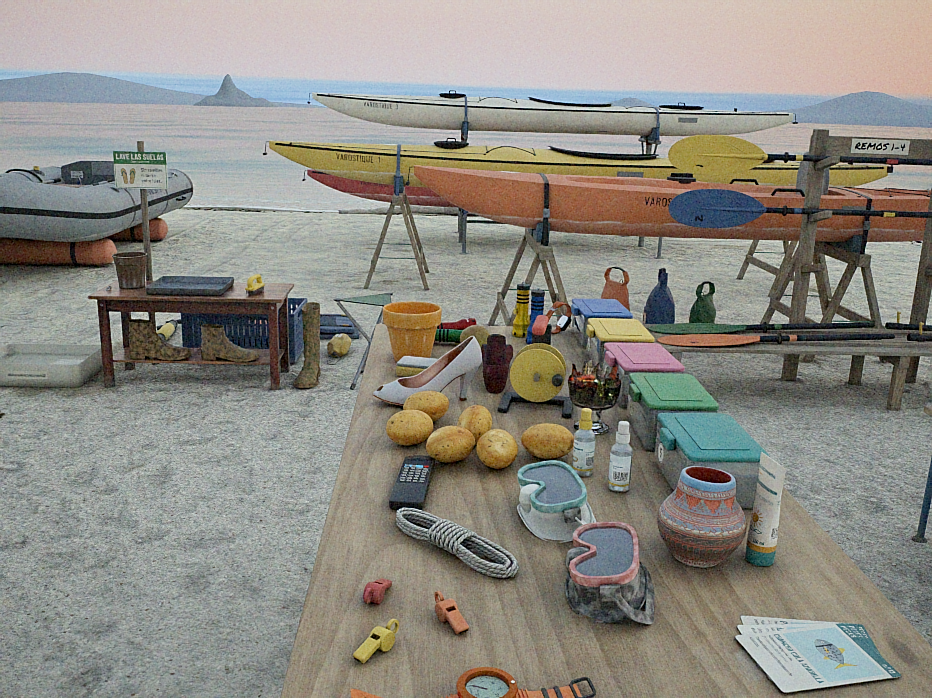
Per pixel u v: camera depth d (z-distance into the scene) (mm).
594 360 2130
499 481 1417
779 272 6593
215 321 4889
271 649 2162
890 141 4254
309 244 8554
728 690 911
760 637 999
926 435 3779
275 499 2993
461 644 979
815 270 4200
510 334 2356
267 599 2383
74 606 2317
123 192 7134
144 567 2526
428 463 1437
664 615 1047
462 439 1457
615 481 1381
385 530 1241
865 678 928
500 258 8048
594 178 4859
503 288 5424
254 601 2371
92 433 3536
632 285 6950
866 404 4177
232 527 2785
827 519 2954
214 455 3353
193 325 4673
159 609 2318
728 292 6785
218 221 10062
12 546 2618
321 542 1201
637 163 6442
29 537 2676
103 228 6688
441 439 1445
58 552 2593
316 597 1065
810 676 930
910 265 8367
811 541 1241
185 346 4526
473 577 1122
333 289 6472
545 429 1485
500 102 8401
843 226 4715
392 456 1506
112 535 2707
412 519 1261
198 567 2536
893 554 2723
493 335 1870
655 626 1024
